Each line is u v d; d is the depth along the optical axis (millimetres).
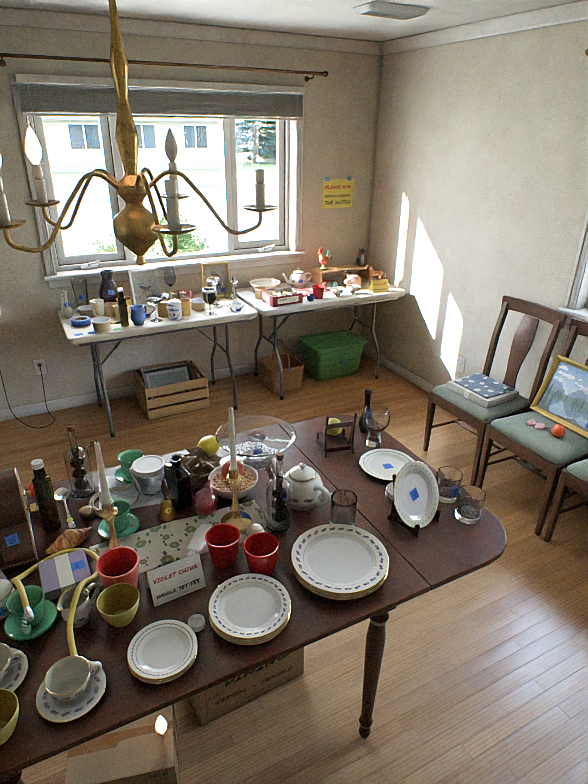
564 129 2788
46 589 1359
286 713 1873
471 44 3203
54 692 1108
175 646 1225
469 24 3115
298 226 4167
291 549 1544
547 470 2577
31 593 1306
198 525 1631
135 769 1550
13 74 2991
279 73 3651
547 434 2715
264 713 1872
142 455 1832
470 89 3277
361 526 1638
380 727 1831
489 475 3195
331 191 4185
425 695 1938
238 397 4089
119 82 1035
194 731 1812
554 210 2934
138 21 3119
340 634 2173
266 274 4217
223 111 3530
